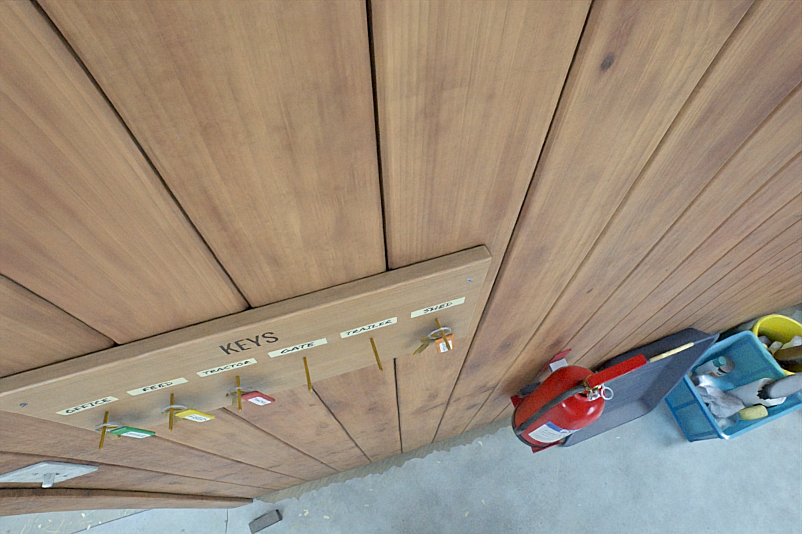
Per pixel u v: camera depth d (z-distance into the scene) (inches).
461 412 48.61
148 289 12.09
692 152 15.08
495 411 57.74
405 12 7.54
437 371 29.58
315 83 8.26
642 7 8.89
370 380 26.42
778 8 10.20
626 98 11.37
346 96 8.77
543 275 20.63
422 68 8.73
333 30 7.43
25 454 20.36
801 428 67.95
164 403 17.95
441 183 12.26
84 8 5.87
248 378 18.32
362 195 11.64
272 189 10.35
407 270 15.46
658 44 9.97
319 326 16.03
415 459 67.03
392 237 13.88
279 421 28.59
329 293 15.02
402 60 8.42
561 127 11.68
